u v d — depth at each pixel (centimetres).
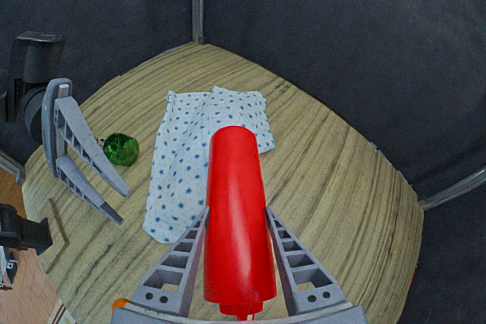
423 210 41.3
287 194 37.0
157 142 35.2
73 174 11.2
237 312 9.9
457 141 21.6
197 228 12.2
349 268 29.9
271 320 5.3
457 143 21.8
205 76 52.6
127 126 38.9
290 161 41.2
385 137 46.1
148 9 36.9
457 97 16.0
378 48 29.1
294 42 45.4
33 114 6.6
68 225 23.7
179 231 28.4
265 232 14.4
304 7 33.4
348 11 26.2
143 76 49.7
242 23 50.7
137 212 29.8
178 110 43.4
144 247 26.9
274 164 40.1
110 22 30.0
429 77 21.3
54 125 8.6
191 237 12.1
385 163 48.1
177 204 27.1
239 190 15.7
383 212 38.4
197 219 13.5
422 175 39.5
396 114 37.3
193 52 60.7
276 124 46.3
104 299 18.7
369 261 30.9
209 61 58.0
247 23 49.3
